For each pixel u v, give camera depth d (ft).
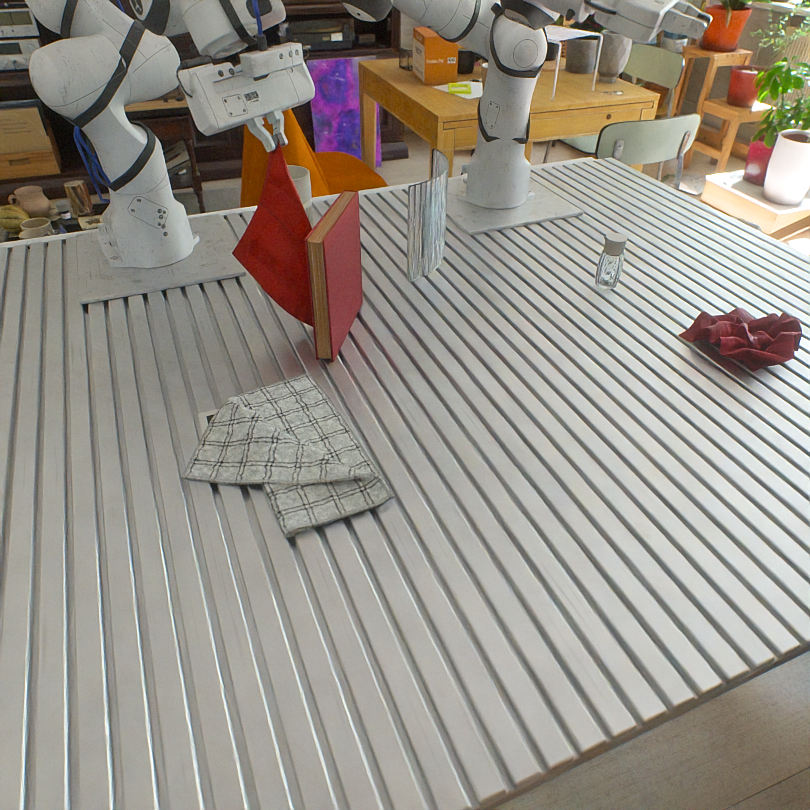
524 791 1.946
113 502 2.550
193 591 2.233
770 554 2.380
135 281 3.909
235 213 4.803
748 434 2.904
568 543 2.411
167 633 2.107
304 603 2.199
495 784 1.761
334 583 2.263
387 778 1.770
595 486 2.650
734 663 2.043
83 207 7.509
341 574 2.306
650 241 4.490
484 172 4.751
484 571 2.309
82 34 3.540
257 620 2.147
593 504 2.565
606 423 2.954
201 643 2.080
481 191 4.827
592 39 8.395
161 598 2.210
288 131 6.932
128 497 2.624
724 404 3.071
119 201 3.839
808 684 4.522
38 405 3.034
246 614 2.208
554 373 3.255
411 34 13.395
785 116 10.374
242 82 2.847
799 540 2.442
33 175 11.110
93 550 2.366
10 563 2.317
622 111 7.697
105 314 3.716
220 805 1.715
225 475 2.651
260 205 3.186
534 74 4.114
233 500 2.564
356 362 3.315
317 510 2.492
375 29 13.025
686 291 3.933
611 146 6.385
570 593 2.240
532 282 4.005
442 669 2.018
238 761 1.810
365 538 2.421
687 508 2.553
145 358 3.326
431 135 7.188
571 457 2.777
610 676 2.024
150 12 2.832
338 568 2.338
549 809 3.894
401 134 12.948
